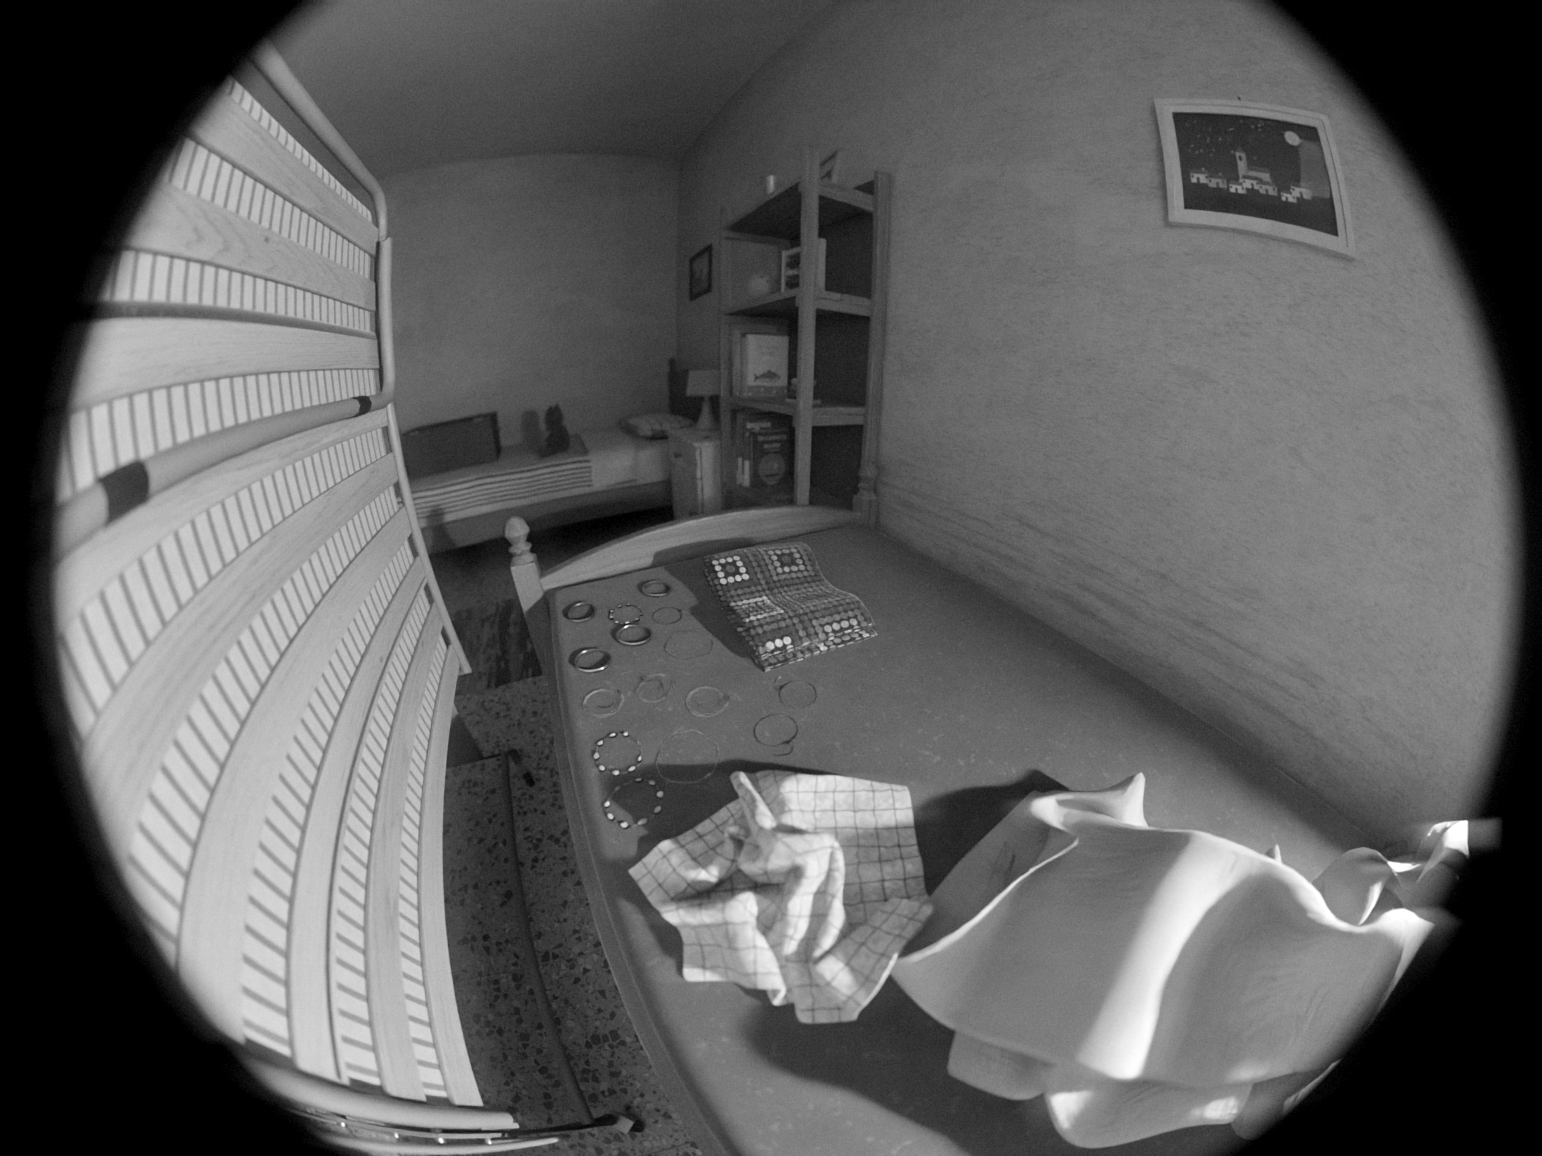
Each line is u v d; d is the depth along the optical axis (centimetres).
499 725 100.3
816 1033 20.6
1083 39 28.3
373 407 35.4
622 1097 28.2
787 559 84.4
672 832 38.3
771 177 107.6
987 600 82.9
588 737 48.9
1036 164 55.6
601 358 250.3
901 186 87.2
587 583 86.0
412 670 44.2
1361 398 20.2
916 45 59.0
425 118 83.0
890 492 125.2
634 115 146.2
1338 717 27.8
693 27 81.1
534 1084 25.5
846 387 129.0
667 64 105.2
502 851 67.2
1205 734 43.7
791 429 163.3
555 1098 24.4
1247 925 11.5
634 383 269.3
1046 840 34.0
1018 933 23.7
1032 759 46.1
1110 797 32.6
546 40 67.3
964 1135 10.2
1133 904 18.2
